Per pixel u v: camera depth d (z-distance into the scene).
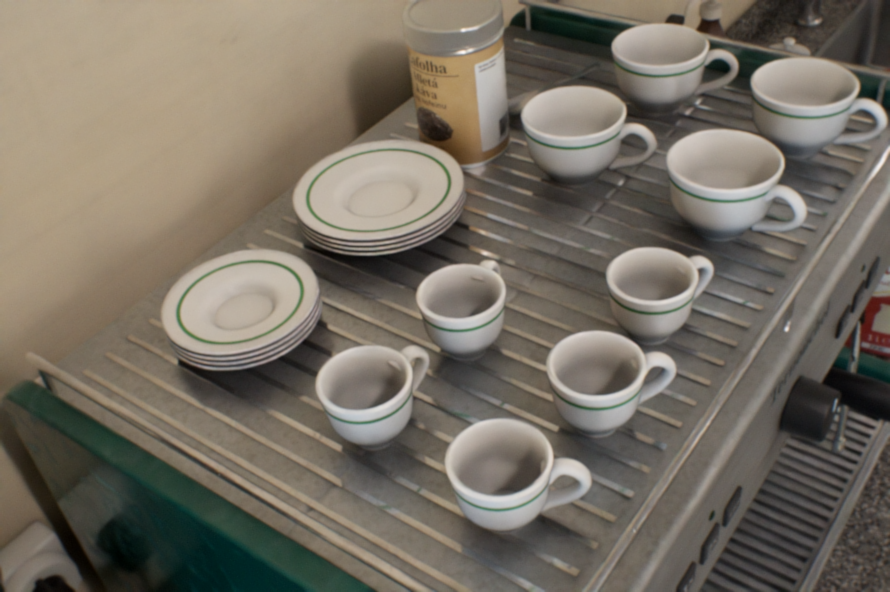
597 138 0.806
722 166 0.807
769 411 0.685
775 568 0.938
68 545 0.923
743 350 0.690
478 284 0.712
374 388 0.669
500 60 0.856
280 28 0.931
